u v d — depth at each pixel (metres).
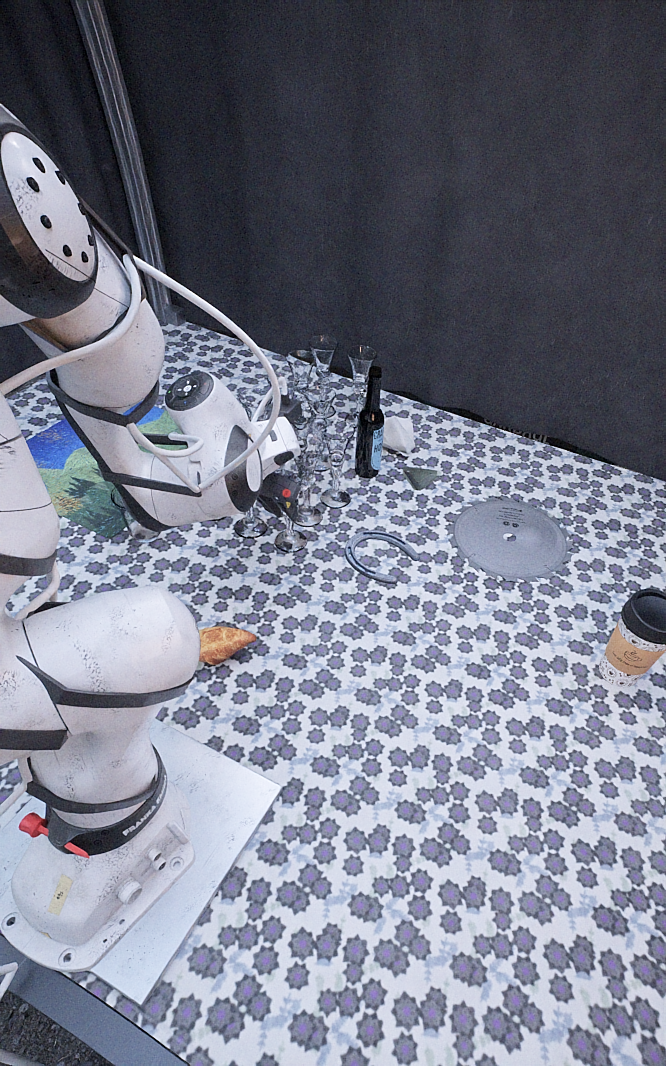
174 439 0.785
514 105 1.109
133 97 1.415
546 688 0.988
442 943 0.741
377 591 1.102
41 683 0.489
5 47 1.261
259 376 1.547
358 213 1.326
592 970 0.736
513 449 1.415
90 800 0.606
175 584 1.082
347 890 0.771
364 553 1.164
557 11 1.044
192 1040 0.670
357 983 0.709
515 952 0.741
